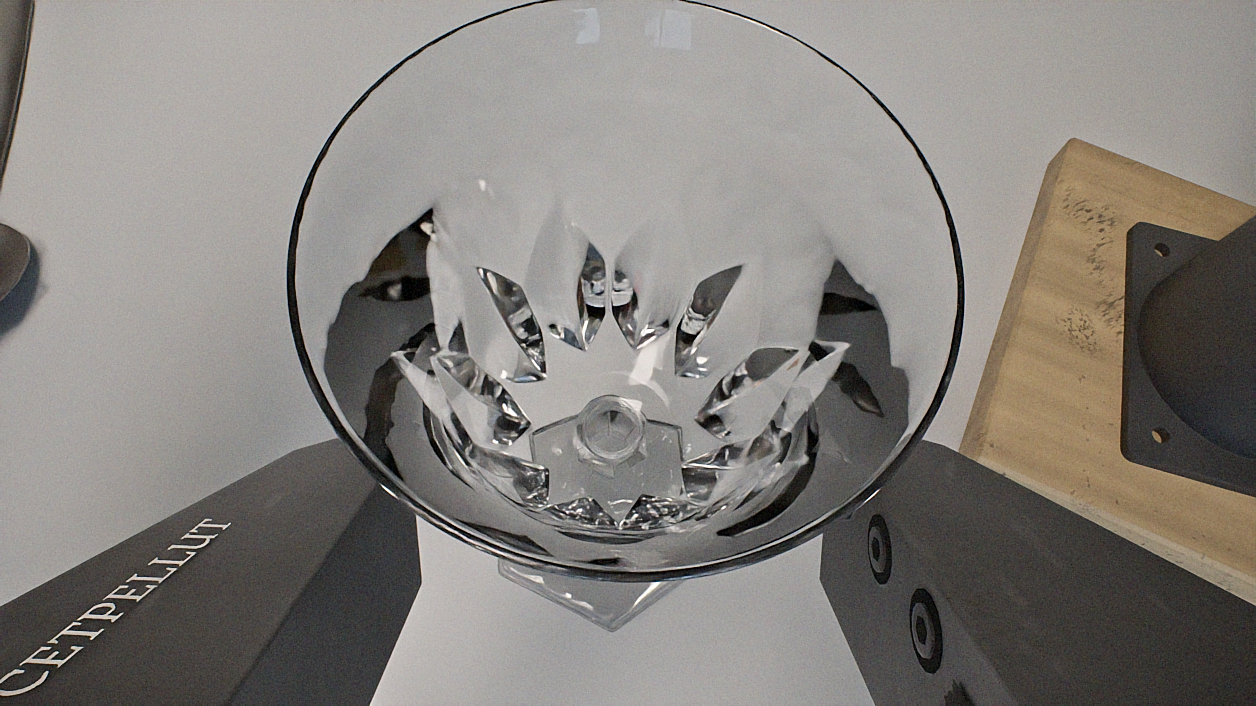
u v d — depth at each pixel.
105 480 0.244
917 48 0.334
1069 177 0.287
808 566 0.244
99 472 0.245
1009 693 0.063
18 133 0.294
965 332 0.280
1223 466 0.240
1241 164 0.317
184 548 0.086
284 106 0.305
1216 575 0.236
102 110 0.300
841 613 0.112
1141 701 0.062
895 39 0.335
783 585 0.241
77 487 0.243
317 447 0.112
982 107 0.323
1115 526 0.239
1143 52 0.340
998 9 0.346
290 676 0.074
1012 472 0.241
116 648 0.069
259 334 0.266
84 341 0.262
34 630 0.072
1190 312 0.234
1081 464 0.242
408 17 0.327
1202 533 0.235
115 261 0.275
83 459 0.246
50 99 0.301
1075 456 0.243
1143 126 0.323
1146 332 0.253
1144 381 0.251
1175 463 0.240
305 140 0.299
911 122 0.318
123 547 0.086
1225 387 0.227
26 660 0.067
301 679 0.077
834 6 0.342
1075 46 0.339
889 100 0.322
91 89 0.304
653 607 0.237
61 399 0.254
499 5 0.332
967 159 0.311
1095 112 0.324
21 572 0.232
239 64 0.312
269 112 0.304
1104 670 0.066
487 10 0.331
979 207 0.302
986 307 0.285
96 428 0.250
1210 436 0.241
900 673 0.088
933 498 0.096
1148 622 0.072
